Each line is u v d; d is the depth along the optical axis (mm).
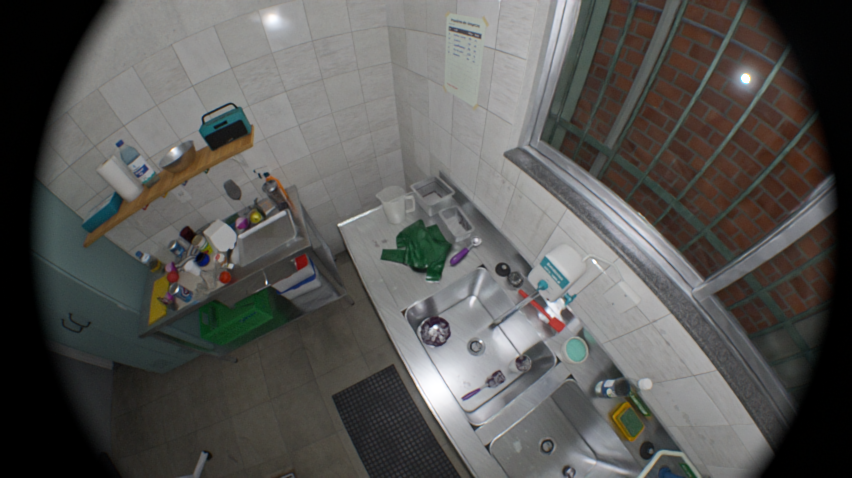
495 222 1013
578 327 762
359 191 1720
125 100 517
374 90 1230
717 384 330
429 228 1109
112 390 1060
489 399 896
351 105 1225
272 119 1029
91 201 599
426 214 1166
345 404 1348
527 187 747
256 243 1092
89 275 574
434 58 827
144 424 990
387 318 862
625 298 523
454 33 662
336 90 1115
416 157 1468
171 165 701
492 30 540
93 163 535
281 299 1565
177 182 739
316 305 1548
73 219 532
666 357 467
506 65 573
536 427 813
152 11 394
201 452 998
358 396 1385
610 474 574
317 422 1265
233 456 1037
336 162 1442
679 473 429
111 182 571
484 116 764
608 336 658
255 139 1044
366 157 1542
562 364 740
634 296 507
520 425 824
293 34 801
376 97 1269
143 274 962
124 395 1074
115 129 546
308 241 1100
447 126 997
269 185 1101
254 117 966
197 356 1348
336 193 1614
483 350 1029
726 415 304
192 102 730
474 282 1080
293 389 1384
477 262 1003
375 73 1157
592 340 715
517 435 800
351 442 1206
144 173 671
